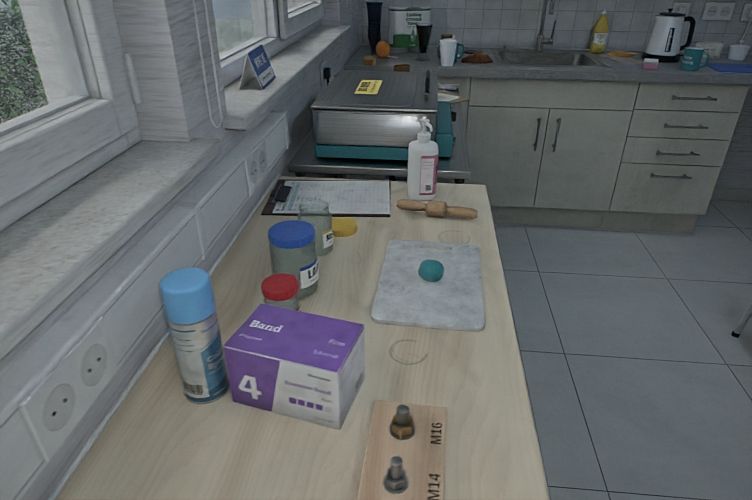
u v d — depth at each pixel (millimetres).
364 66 2532
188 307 682
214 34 1041
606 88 2510
